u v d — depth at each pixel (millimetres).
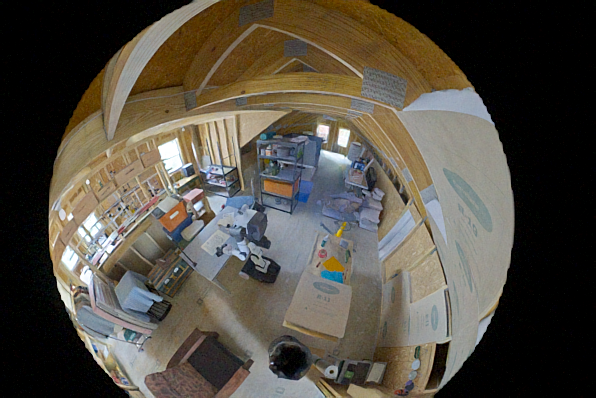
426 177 717
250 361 1133
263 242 1554
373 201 3139
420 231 1453
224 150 3645
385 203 2933
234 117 2716
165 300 1662
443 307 514
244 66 677
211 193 4261
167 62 233
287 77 374
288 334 1541
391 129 677
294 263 2476
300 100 838
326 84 347
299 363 922
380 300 1793
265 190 3430
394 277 1713
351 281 2152
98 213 1291
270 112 2437
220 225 2101
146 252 1750
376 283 2058
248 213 1413
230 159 3787
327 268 1559
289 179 2891
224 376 762
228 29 191
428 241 1209
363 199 3449
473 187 92
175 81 428
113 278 1000
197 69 396
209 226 2076
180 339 1232
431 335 456
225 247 1436
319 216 3478
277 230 3093
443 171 241
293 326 1066
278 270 2079
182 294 1831
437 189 361
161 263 1589
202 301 1812
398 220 2193
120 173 860
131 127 348
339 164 6737
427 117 149
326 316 1073
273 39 431
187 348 854
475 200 96
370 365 766
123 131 311
